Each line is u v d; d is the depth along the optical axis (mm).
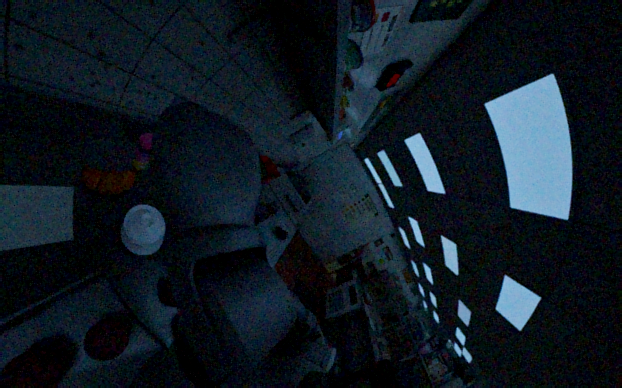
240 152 82
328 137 1875
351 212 3286
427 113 1338
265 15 150
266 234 715
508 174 569
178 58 130
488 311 1009
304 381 117
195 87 242
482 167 887
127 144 155
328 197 3281
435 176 1955
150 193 216
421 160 2151
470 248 1517
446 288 2886
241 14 125
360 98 1071
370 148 4442
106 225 84
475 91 532
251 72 338
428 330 5467
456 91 723
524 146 333
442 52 522
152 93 146
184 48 120
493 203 866
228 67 260
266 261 73
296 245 2945
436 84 889
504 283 729
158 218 188
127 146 155
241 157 81
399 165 3185
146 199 199
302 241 3343
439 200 2146
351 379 99
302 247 3148
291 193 1522
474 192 1157
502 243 792
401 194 4059
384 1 164
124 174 128
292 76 475
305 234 3469
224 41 172
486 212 1014
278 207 963
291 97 635
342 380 99
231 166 70
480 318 1221
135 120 146
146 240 141
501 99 355
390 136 2765
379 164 4543
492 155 694
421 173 2379
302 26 153
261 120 685
